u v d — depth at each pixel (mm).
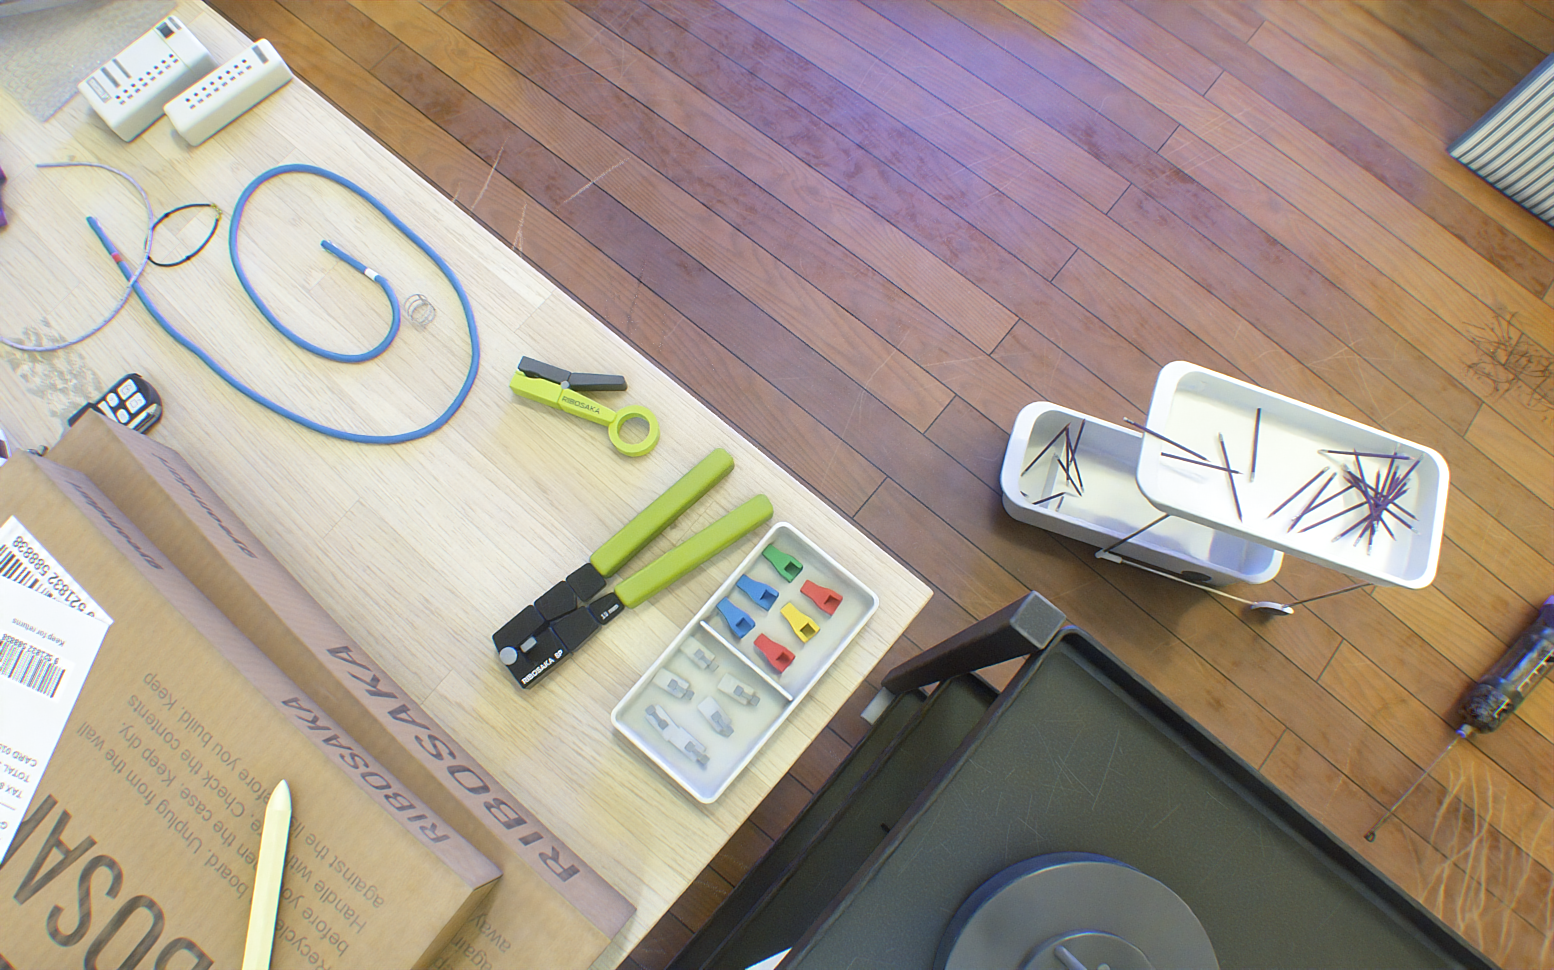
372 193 702
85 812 436
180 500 552
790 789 1291
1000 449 1417
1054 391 1441
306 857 432
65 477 508
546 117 1577
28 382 664
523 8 1642
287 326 673
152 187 708
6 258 693
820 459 1414
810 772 1297
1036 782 540
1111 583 1363
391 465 644
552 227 1519
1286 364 1453
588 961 471
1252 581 1259
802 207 1526
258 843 433
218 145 717
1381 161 1557
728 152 1554
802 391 1442
